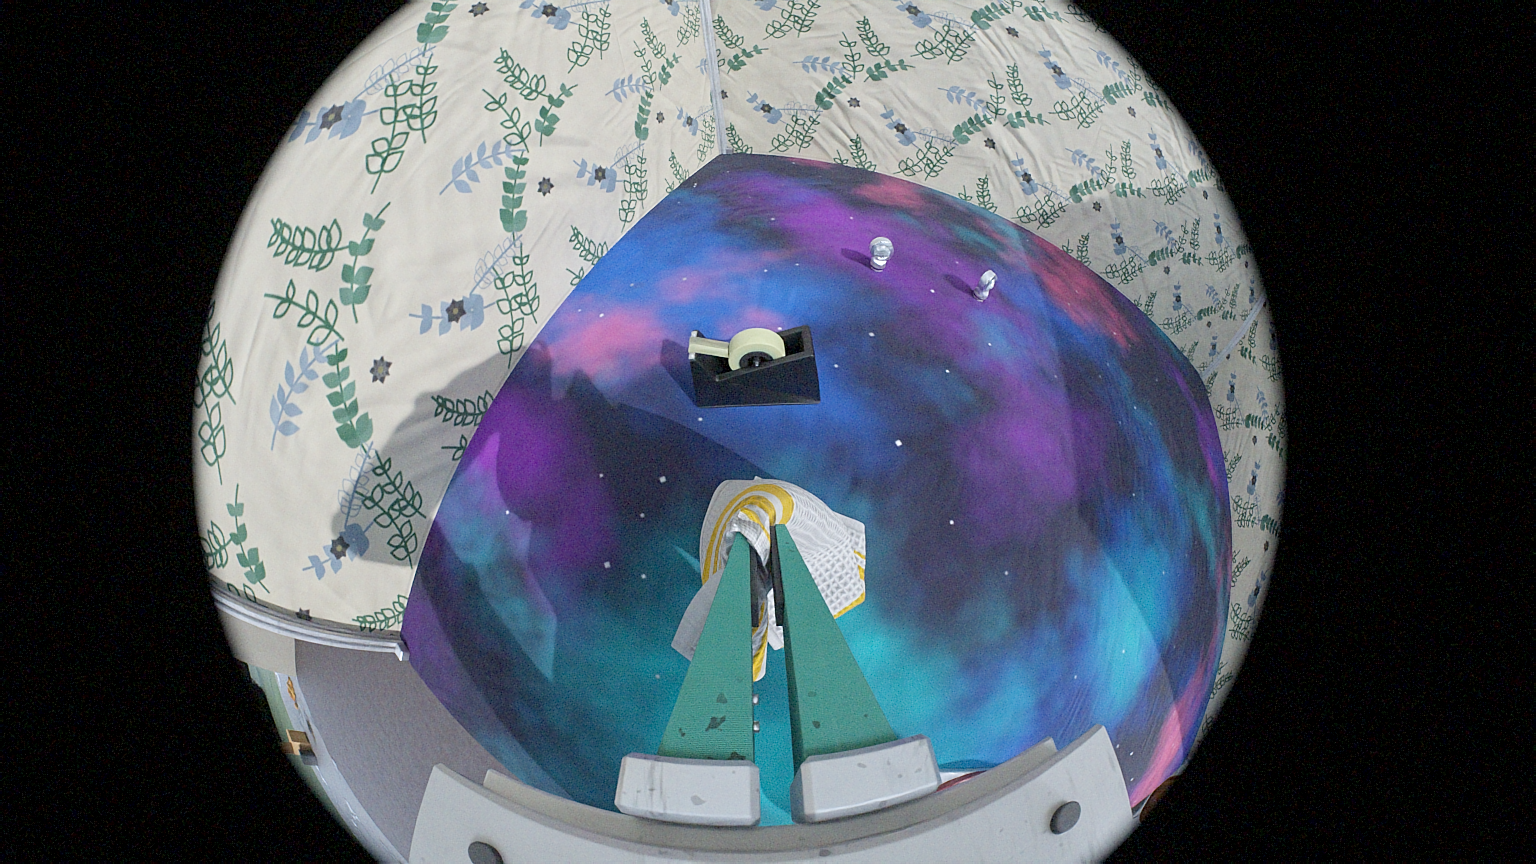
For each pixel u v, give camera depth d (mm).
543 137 288
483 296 337
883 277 448
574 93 277
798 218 530
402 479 283
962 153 476
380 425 239
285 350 87
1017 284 443
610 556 314
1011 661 227
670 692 256
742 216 543
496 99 184
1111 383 345
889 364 381
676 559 309
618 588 300
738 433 358
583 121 328
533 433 382
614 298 470
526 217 343
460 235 262
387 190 137
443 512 346
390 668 833
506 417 397
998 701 211
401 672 835
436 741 698
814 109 537
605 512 333
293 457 117
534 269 401
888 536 301
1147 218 228
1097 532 261
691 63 426
